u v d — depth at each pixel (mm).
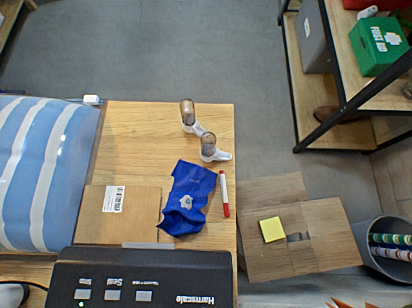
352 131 1338
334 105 1293
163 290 417
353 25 1018
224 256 449
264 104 1520
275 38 1725
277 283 935
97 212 542
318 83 1458
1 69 1622
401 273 996
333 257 748
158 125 630
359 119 1366
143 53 1673
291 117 1485
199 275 425
